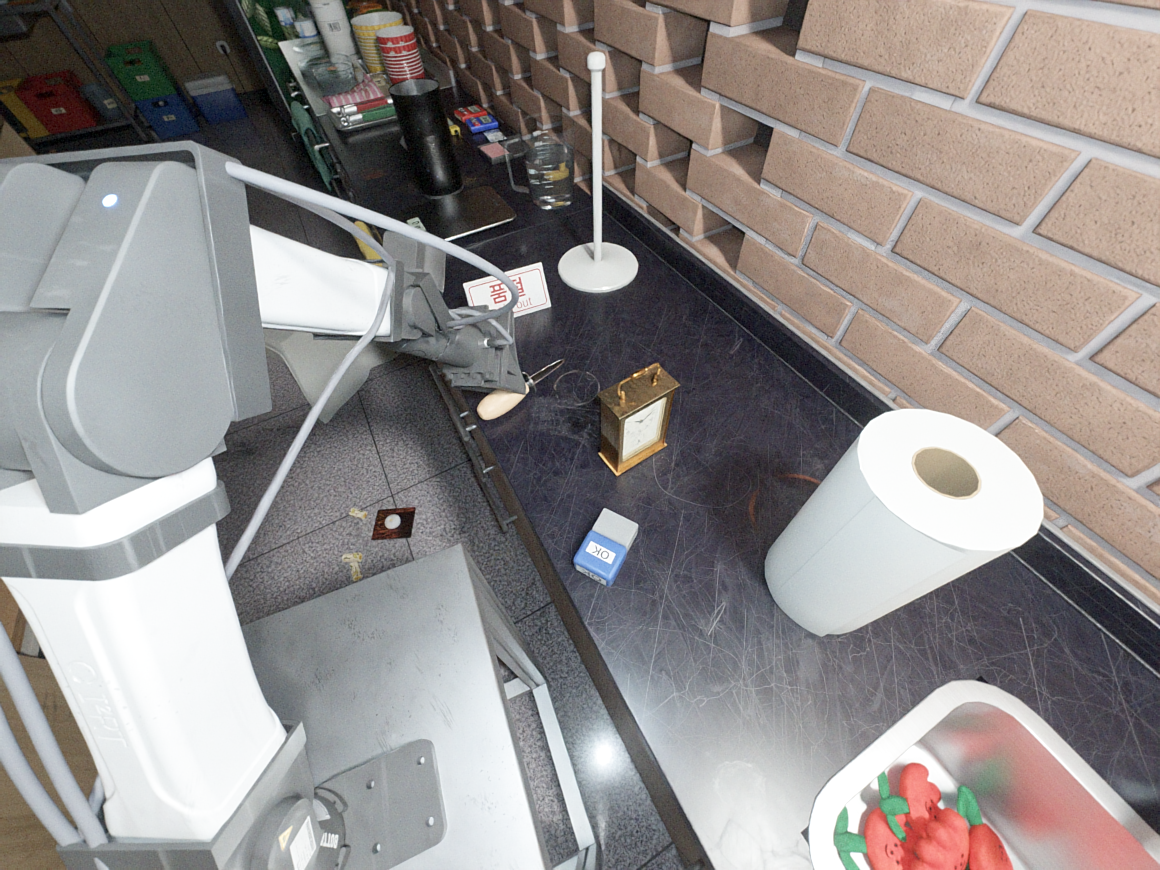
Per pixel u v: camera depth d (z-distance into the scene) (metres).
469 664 0.411
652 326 0.735
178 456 0.179
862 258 0.518
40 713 0.198
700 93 0.630
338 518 1.544
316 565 1.446
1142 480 0.385
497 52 1.133
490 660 0.413
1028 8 0.332
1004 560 0.486
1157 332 0.339
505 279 0.291
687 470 0.569
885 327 0.529
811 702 0.415
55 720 0.965
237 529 1.534
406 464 1.667
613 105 0.809
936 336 0.485
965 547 0.270
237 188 0.196
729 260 0.737
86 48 3.434
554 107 1.066
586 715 1.172
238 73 3.914
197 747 0.215
